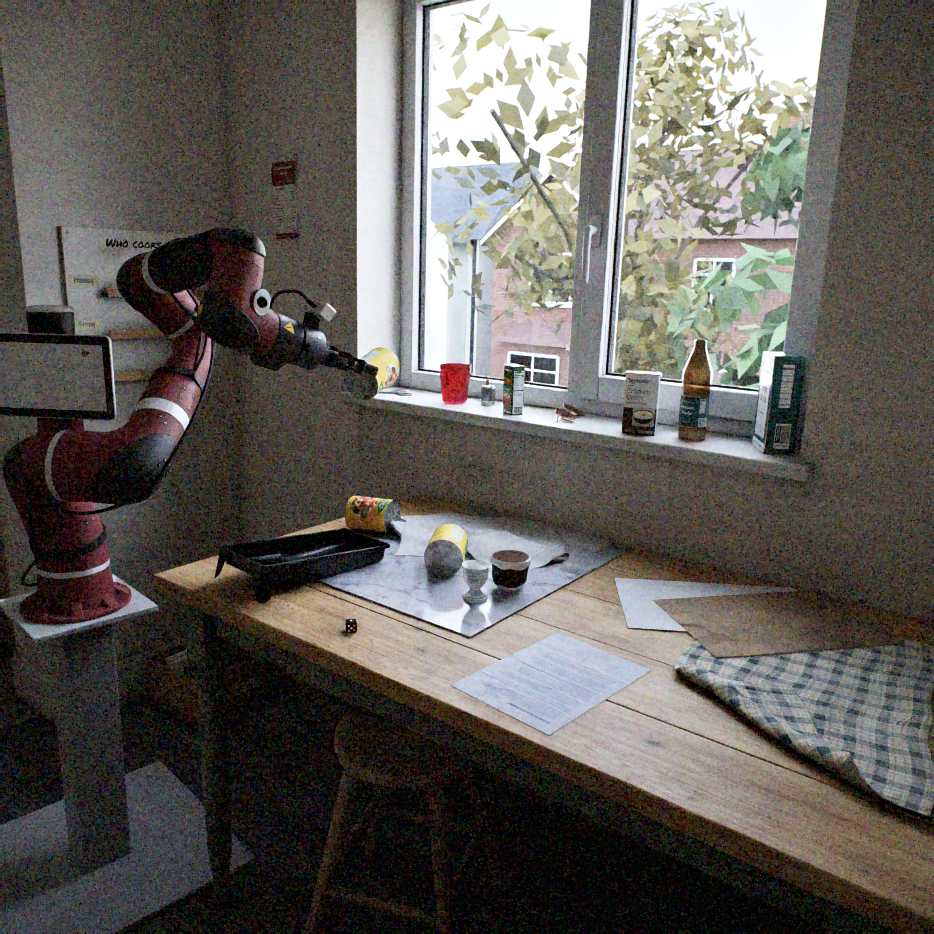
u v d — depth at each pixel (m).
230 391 2.565
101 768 1.725
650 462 1.731
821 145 1.555
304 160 2.221
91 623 1.579
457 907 1.704
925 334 1.373
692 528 1.698
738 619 1.385
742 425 1.766
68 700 1.647
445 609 1.392
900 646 1.307
